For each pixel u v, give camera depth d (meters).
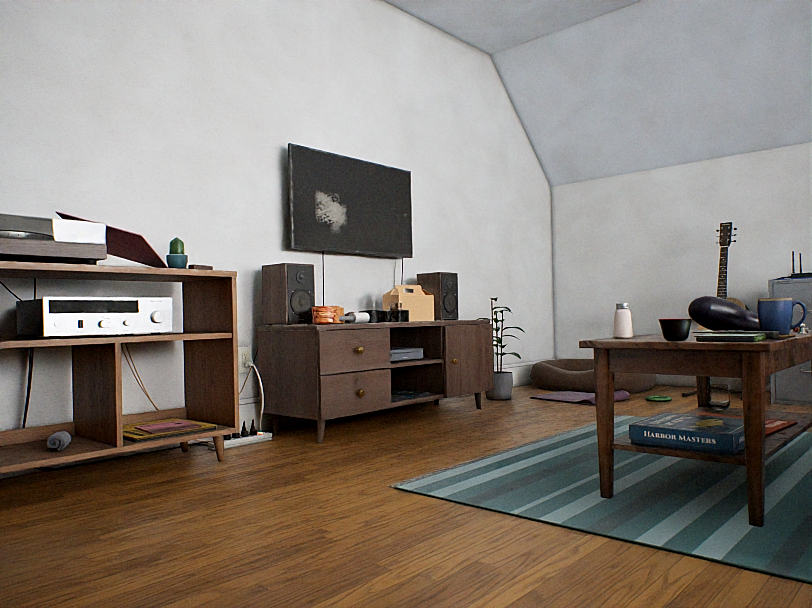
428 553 1.454
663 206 4.632
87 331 2.090
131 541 1.577
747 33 3.725
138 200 2.657
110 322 2.146
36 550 1.529
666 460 2.280
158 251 2.718
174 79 2.788
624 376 4.165
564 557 1.412
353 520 1.702
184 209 2.811
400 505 1.828
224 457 2.458
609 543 1.491
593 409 3.553
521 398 4.083
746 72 3.885
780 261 4.131
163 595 1.262
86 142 2.505
